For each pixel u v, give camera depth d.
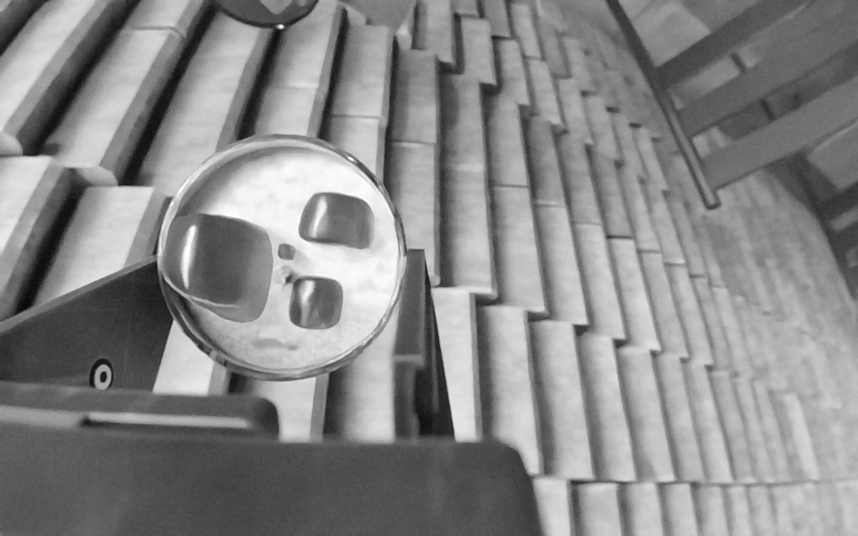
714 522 0.545
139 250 0.320
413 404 0.070
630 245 0.717
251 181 0.123
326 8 0.570
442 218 0.541
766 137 0.487
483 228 0.537
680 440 0.584
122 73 0.382
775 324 0.942
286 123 0.455
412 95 0.596
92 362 0.094
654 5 1.105
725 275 0.911
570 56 0.969
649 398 0.574
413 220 0.492
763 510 0.616
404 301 0.086
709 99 0.547
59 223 0.339
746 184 1.310
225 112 0.409
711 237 0.959
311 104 0.472
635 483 0.528
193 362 0.313
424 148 0.547
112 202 0.334
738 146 0.511
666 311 0.699
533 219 0.597
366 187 0.127
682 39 1.183
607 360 0.562
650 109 1.118
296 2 0.282
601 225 0.695
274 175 0.124
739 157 0.507
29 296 0.314
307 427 0.329
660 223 0.833
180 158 0.378
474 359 0.441
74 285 0.297
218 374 0.313
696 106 0.559
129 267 0.113
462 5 0.792
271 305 0.124
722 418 0.670
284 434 0.325
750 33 0.514
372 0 0.404
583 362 0.558
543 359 0.519
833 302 1.376
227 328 0.122
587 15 1.142
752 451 0.681
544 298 0.538
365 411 0.371
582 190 0.720
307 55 0.517
